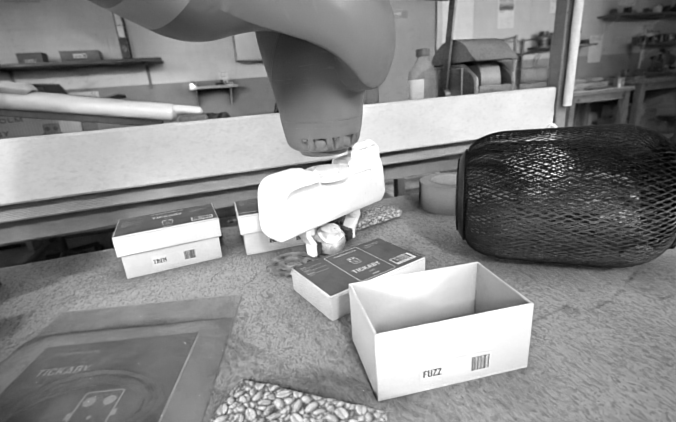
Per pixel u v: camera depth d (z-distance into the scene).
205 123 0.669
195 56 3.075
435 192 0.654
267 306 0.420
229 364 0.334
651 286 0.402
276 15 0.307
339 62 0.373
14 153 0.587
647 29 4.266
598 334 0.336
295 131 0.442
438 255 0.510
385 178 0.897
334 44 0.344
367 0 0.351
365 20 0.352
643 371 0.292
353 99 0.432
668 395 0.269
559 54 0.898
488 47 0.919
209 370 0.329
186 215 0.555
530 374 0.298
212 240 0.544
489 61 0.931
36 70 2.751
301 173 0.466
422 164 0.922
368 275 0.412
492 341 0.289
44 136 0.597
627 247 0.414
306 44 0.379
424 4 3.616
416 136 0.821
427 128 0.825
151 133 0.644
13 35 2.655
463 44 0.909
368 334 0.284
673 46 4.911
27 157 0.594
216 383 0.313
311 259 0.522
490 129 0.884
